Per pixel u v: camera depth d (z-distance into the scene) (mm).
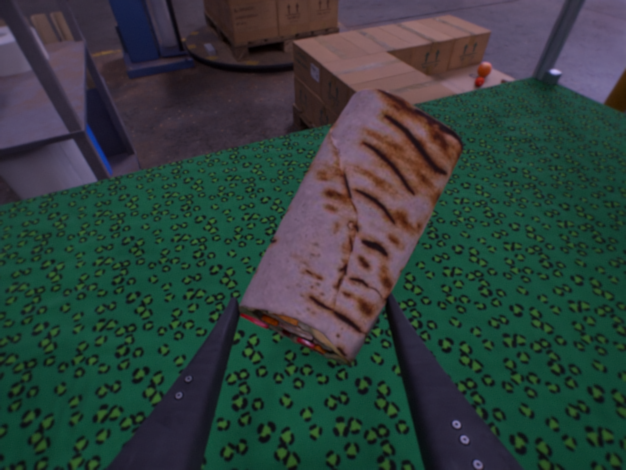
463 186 590
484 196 572
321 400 355
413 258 483
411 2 4514
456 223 529
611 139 687
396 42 1933
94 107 1697
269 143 692
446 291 444
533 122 736
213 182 608
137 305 436
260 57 3006
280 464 317
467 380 366
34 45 779
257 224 534
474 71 2108
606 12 4149
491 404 349
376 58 1770
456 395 139
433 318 418
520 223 527
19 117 997
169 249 501
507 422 338
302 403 353
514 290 444
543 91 839
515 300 433
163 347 397
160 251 498
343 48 1877
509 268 468
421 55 1956
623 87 1625
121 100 2651
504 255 484
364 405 351
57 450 326
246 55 2928
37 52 790
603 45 3355
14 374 377
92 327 416
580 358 380
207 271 472
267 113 2467
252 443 329
